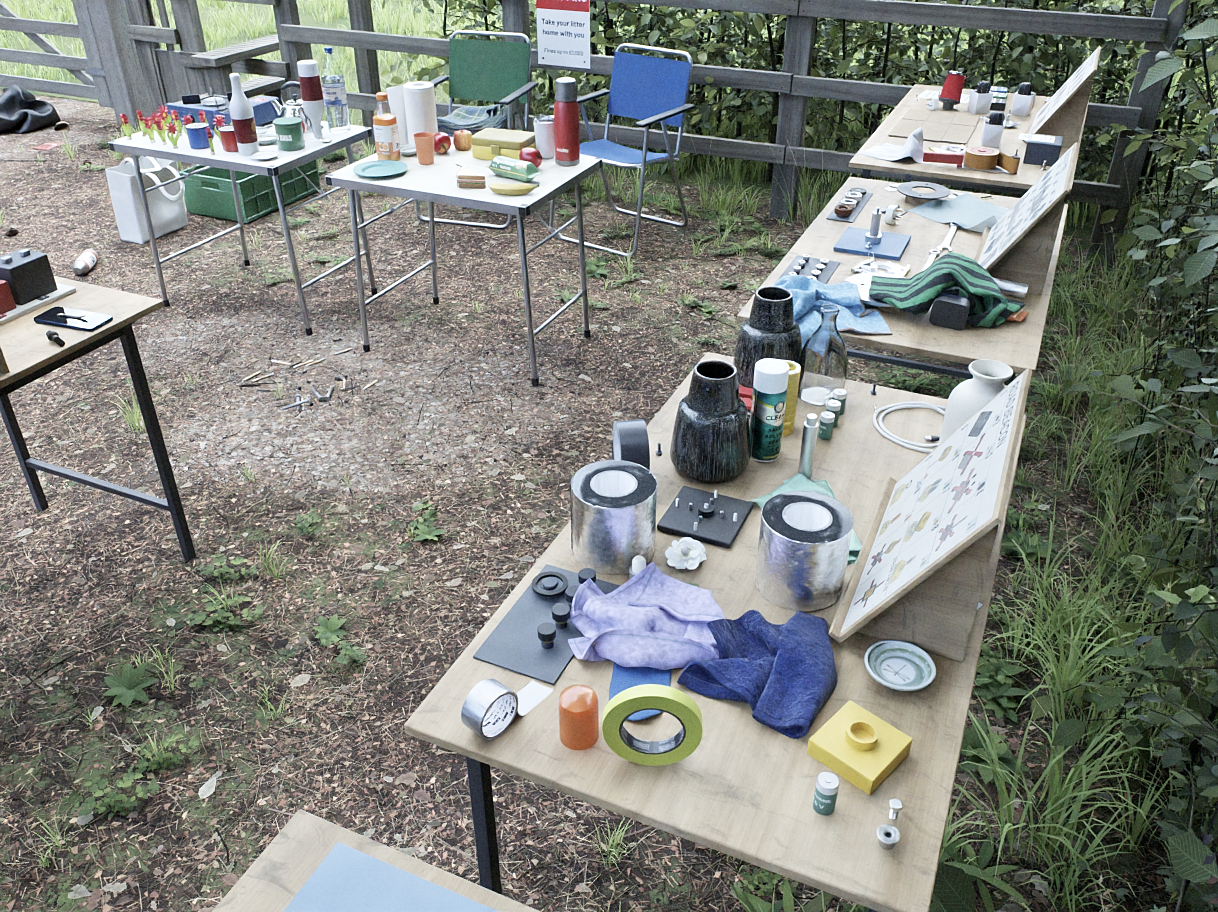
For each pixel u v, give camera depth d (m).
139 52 6.425
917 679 1.386
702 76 4.976
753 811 1.214
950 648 1.424
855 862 1.155
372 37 5.631
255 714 2.344
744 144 5.058
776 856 1.162
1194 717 1.734
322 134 3.925
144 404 2.554
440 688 1.383
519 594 1.550
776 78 4.833
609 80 5.726
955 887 1.413
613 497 1.545
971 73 5.121
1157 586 2.406
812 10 4.616
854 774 1.238
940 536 1.371
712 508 1.701
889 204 3.096
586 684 1.390
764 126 5.671
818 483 1.806
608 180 5.750
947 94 4.044
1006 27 4.329
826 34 5.470
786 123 4.958
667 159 4.749
